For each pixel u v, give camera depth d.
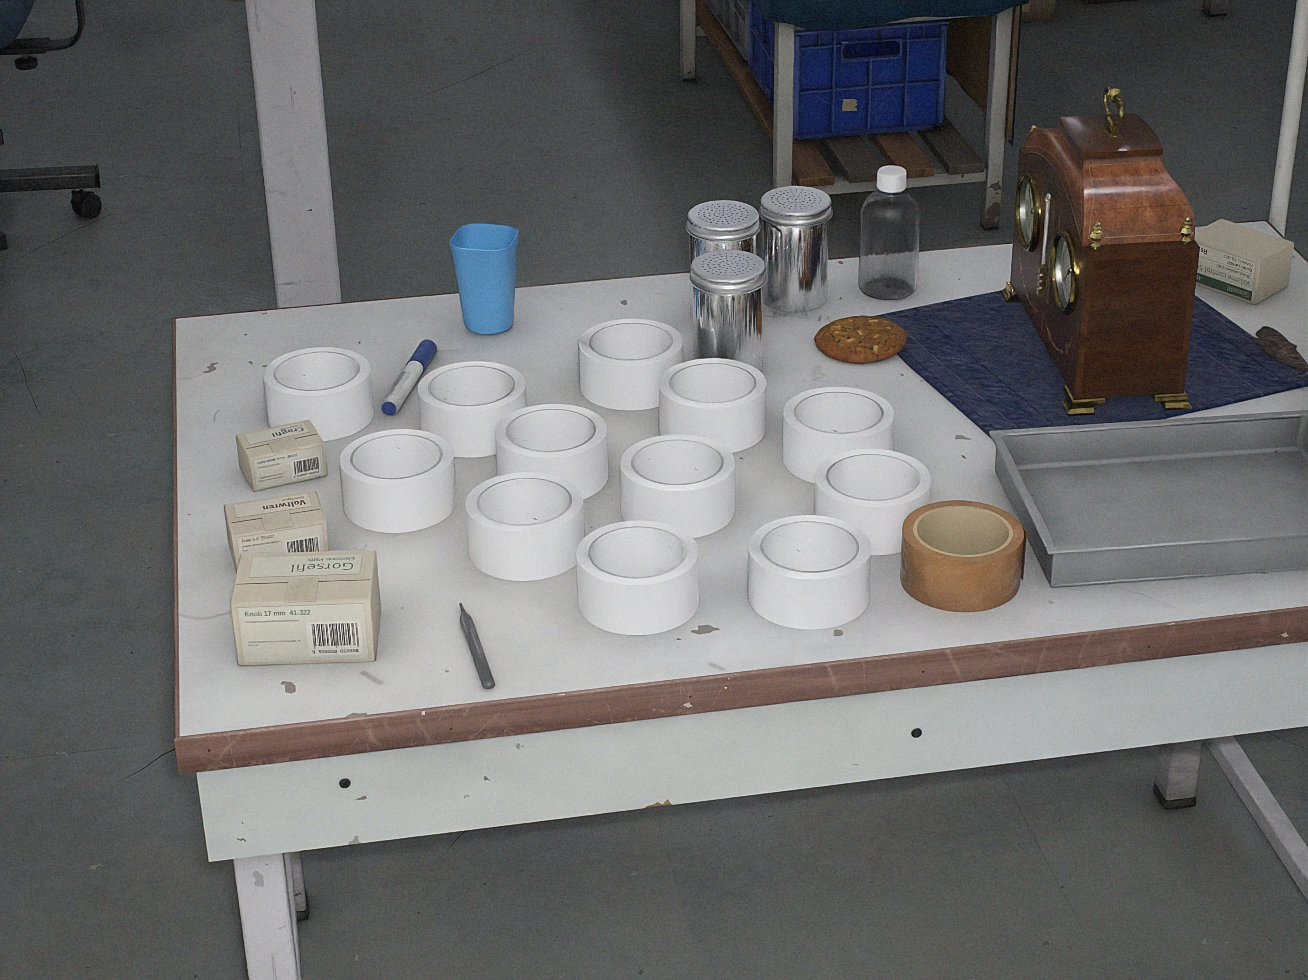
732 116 4.968
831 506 1.986
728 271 2.229
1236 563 1.949
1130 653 1.899
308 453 2.104
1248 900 2.750
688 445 2.071
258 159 4.798
